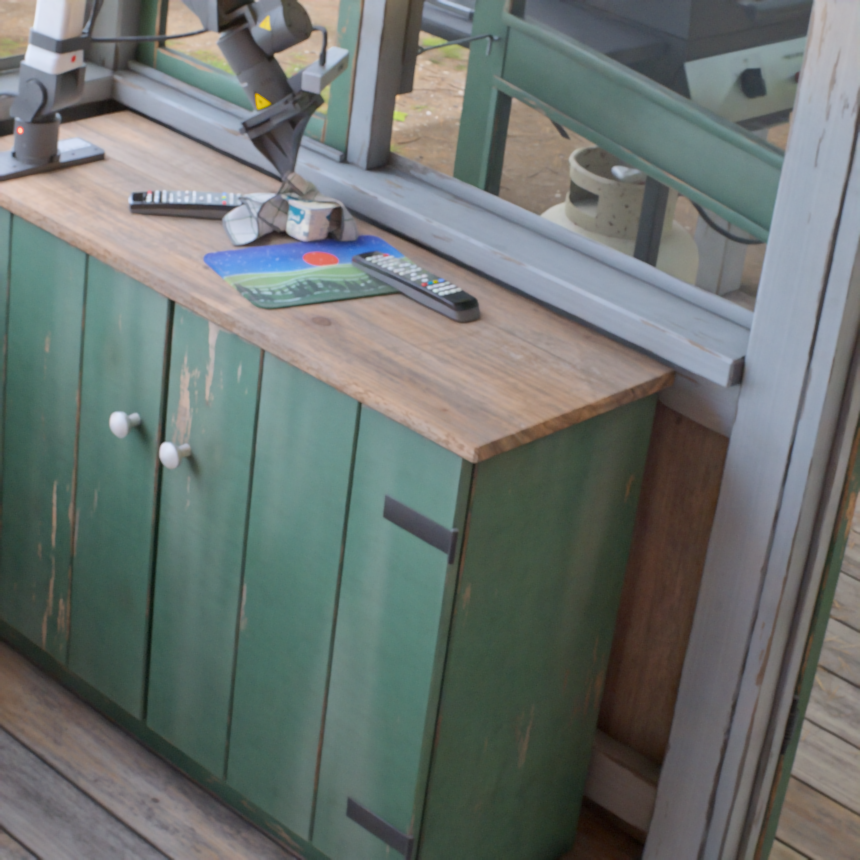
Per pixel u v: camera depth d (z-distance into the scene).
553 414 2.482
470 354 2.598
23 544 3.081
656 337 2.632
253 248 2.799
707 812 2.804
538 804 2.853
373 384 2.494
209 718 2.878
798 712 2.787
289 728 2.764
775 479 2.588
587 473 2.613
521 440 2.445
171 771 3.023
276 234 2.858
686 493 2.780
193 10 2.732
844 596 3.686
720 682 2.731
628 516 2.725
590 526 2.667
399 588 2.548
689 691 2.771
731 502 2.644
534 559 2.603
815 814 3.113
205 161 3.069
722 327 2.649
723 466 2.727
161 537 2.846
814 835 3.067
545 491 2.561
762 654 2.672
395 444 2.489
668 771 2.833
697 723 2.776
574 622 2.731
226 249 2.794
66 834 2.867
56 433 2.951
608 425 2.605
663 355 2.632
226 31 2.746
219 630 2.811
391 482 2.510
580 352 2.642
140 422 2.812
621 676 2.943
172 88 3.198
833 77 2.383
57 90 2.892
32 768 2.986
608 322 2.679
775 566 2.622
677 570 2.824
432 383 2.515
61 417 2.933
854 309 2.473
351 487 2.566
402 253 2.851
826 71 2.388
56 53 2.869
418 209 2.874
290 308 2.654
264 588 2.723
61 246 2.834
